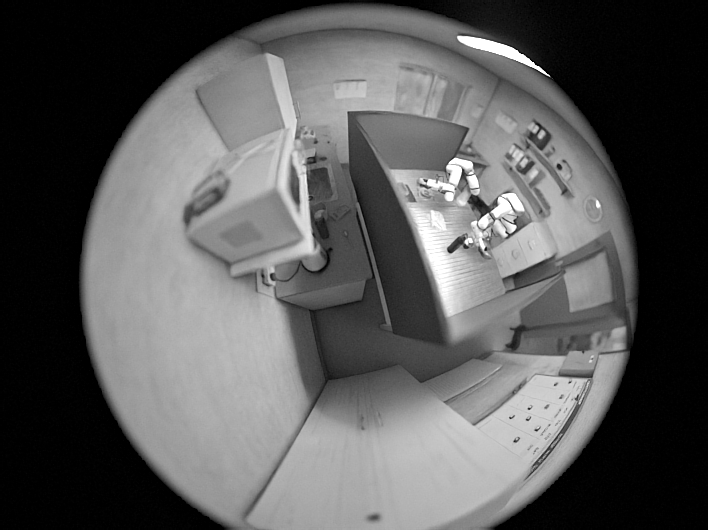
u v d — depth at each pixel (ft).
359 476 0.871
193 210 0.877
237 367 1.419
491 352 5.285
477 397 3.003
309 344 4.612
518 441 0.800
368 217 3.557
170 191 0.621
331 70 2.268
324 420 2.332
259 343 2.104
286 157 1.207
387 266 2.893
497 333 5.726
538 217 4.037
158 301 0.577
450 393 3.450
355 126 2.344
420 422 1.730
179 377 0.574
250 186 1.034
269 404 1.697
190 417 0.460
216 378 1.015
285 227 1.490
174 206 0.729
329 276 3.225
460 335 1.273
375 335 5.785
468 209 4.563
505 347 5.520
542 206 3.213
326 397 3.504
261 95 0.850
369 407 2.644
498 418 1.740
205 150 0.953
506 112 2.357
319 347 5.464
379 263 3.513
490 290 3.789
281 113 1.294
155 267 0.568
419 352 5.614
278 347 2.683
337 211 3.547
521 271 6.026
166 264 0.702
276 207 1.188
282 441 1.454
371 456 1.218
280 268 3.257
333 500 0.495
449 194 3.586
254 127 1.326
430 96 3.718
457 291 3.772
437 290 1.381
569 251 2.643
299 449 1.403
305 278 3.208
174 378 0.516
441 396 3.511
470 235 4.238
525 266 4.432
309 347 4.526
